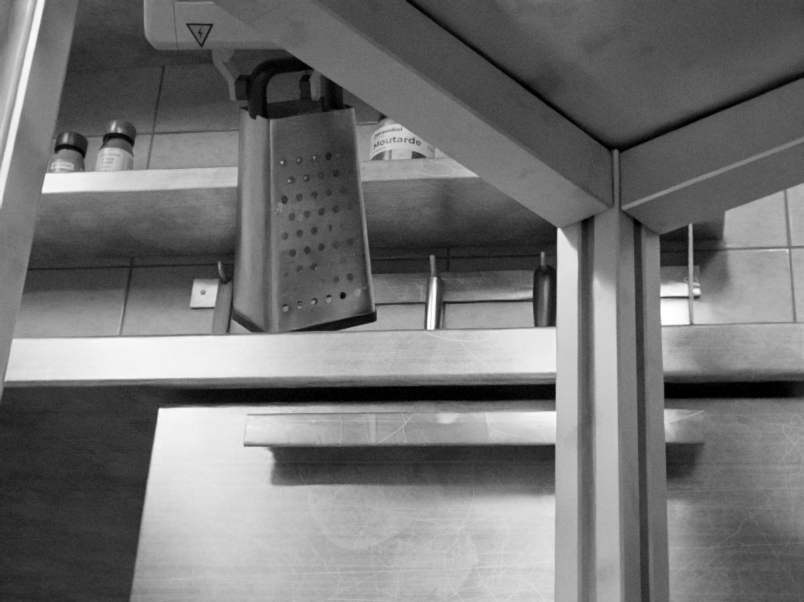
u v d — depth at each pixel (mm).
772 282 1672
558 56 694
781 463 922
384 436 938
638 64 697
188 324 1771
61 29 496
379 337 985
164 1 1143
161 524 972
